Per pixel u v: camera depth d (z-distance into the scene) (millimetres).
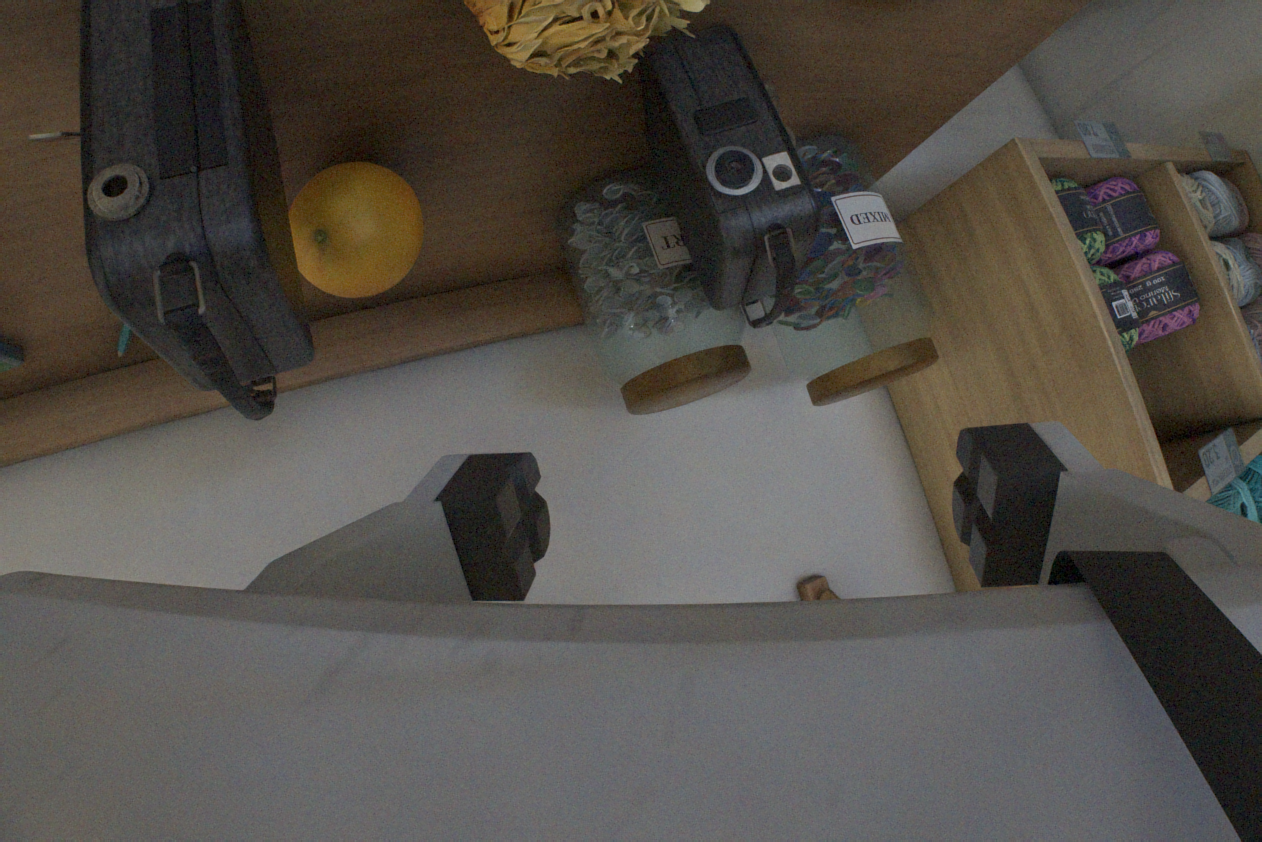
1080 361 427
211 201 140
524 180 365
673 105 264
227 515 411
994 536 79
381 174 275
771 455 562
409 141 292
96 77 137
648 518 512
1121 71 758
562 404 511
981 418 525
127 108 138
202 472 412
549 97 297
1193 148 562
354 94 247
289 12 193
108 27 141
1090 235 458
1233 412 527
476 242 420
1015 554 79
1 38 150
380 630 50
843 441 591
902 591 576
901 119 424
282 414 440
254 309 167
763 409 570
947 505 584
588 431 513
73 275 276
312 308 423
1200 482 412
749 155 253
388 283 292
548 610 52
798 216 258
